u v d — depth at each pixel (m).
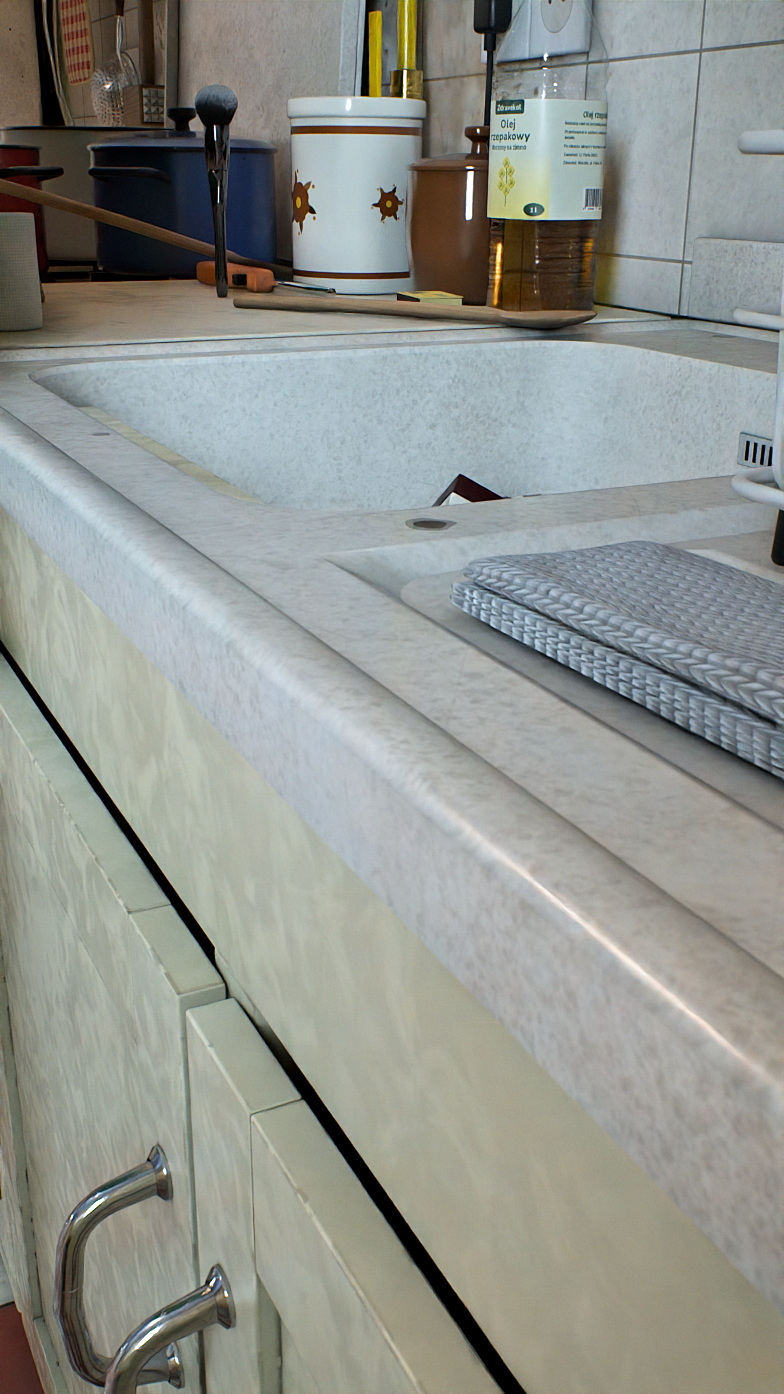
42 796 0.629
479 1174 0.306
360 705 0.284
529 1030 0.221
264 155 1.438
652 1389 0.252
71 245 1.647
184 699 0.460
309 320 1.008
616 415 0.938
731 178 1.002
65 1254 0.504
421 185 1.106
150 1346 0.446
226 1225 0.444
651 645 0.306
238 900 0.440
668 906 0.207
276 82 1.567
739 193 0.997
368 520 0.455
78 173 1.616
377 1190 0.854
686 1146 0.185
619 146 1.113
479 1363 0.317
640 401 0.914
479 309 0.992
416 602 0.392
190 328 0.949
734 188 1.001
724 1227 0.180
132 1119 0.597
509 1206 0.295
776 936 0.209
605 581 0.355
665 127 1.059
